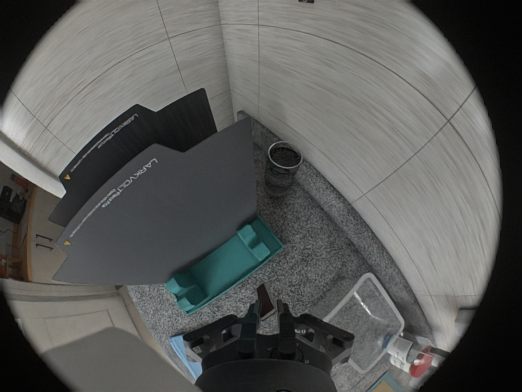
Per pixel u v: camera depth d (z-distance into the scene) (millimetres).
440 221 103
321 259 308
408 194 148
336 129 212
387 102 112
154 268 193
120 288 1038
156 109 299
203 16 168
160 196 110
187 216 155
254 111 374
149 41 161
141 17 108
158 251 167
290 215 354
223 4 149
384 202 200
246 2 125
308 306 268
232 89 378
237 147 127
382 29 51
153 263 180
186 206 142
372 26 57
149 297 289
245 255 319
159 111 125
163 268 214
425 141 92
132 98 237
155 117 127
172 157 93
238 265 312
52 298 349
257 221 347
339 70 136
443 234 100
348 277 283
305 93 213
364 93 131
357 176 230
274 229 344
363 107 147
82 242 76
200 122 168
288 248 324
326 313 256
